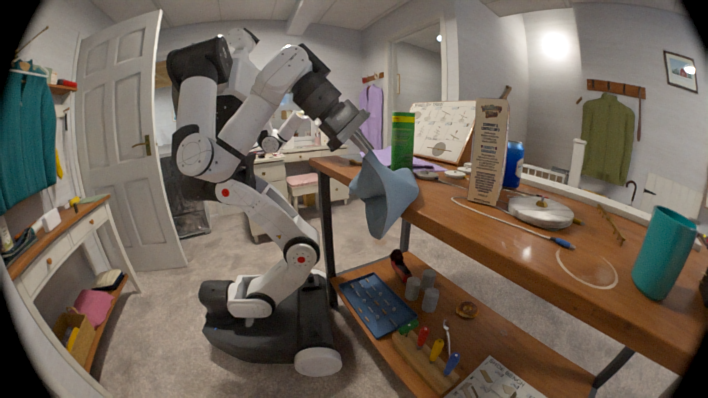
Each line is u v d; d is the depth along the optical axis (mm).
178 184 1585
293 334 774
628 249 158
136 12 786
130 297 839
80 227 449
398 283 1021
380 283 1022
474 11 1401
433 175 554
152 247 1148
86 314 363
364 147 469
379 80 2431
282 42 2118
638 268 97
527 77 2174
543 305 944
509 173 446
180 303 966
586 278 144
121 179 926
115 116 798
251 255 1598
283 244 742
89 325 327
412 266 1152
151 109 942
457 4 1288
